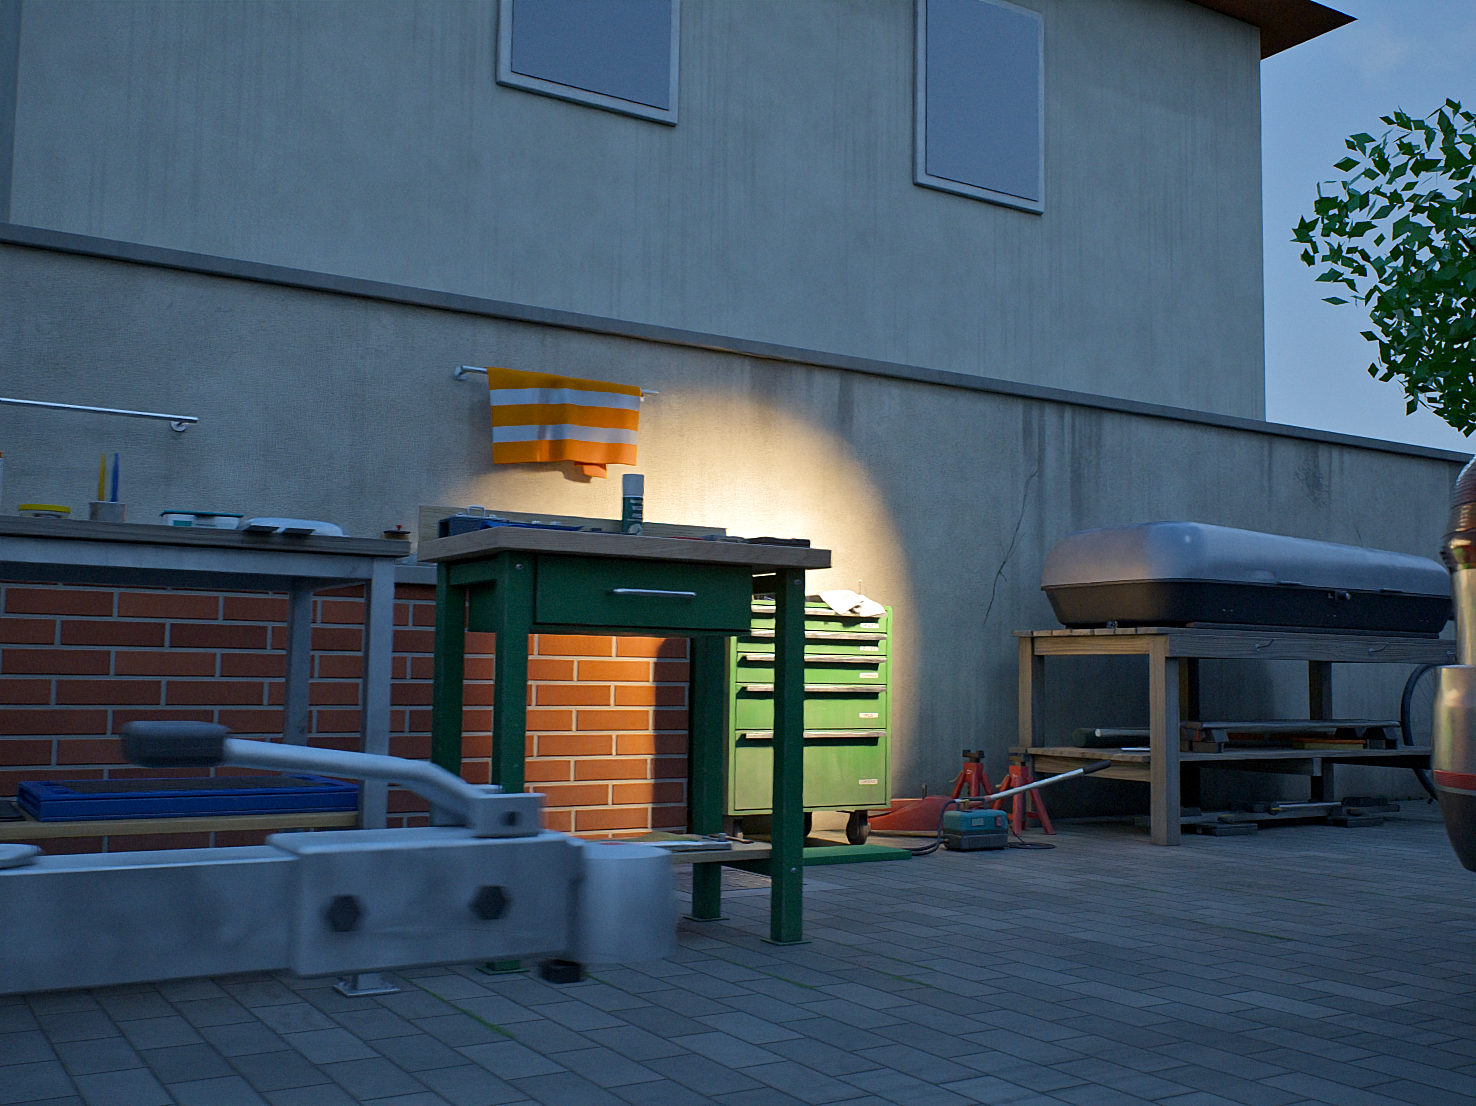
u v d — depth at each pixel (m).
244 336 4.311
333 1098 1.885
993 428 5.843
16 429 3.973
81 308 4.079
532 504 4.764
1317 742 5.712
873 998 2.521
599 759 4.449
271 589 2.978
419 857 0.680
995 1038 2.251
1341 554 5.540
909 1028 2.308
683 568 2.952
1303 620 5.413
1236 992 2.612
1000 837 4.764
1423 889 3.978
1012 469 5.883
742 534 5.185
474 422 4.676
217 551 2.426
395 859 0.673
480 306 4.679
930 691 5.589
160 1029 2.233
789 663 3.067
